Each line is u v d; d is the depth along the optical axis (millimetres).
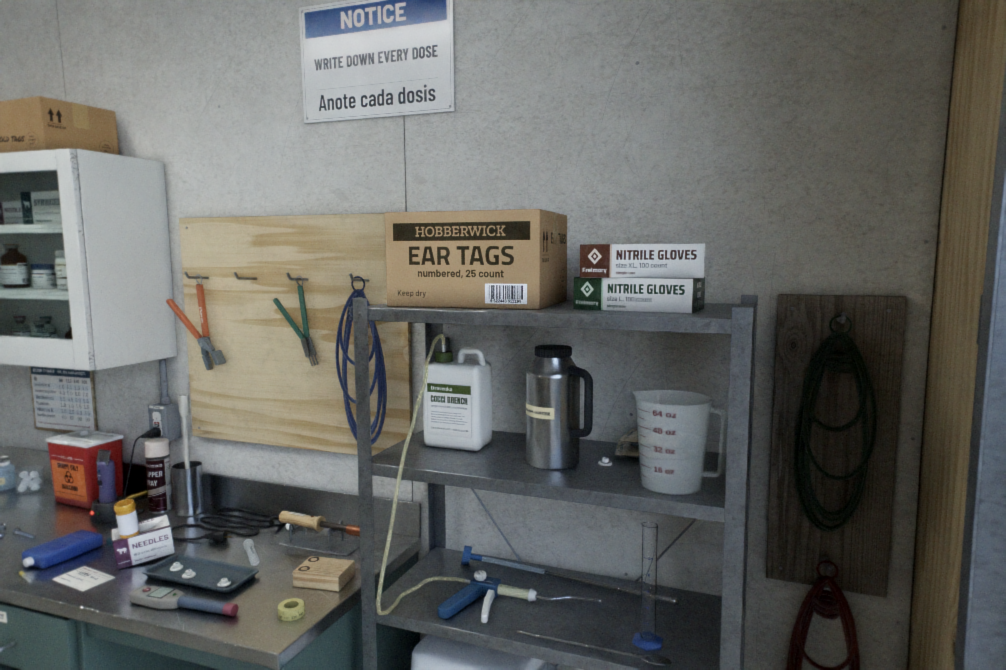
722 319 1191
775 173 1494
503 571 1723
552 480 1377
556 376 1414
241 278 1954
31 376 2435
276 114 1945
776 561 1571
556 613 1525
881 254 1440
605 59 1596
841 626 1558
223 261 2052
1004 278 694
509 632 1450
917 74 1381
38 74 2257
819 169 1462
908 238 1419
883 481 1471
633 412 1672
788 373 1512
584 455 1544
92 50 2161
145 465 2281
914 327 1434
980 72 1174
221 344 2093
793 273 1505
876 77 1406
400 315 1424
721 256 1554
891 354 1436
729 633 1249
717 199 1543
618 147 1609
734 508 1219
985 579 732
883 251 1438
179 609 1558
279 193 1974
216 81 2006
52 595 1632
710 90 1522
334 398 1966
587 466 1465
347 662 1631
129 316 2021
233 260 2038
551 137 1664
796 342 1499
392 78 1794
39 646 1651
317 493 2036
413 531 1929
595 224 1650
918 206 1406
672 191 1576
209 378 2127
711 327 1199
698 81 1528
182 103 2060
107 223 1944
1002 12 1079
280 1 1895
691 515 1252
